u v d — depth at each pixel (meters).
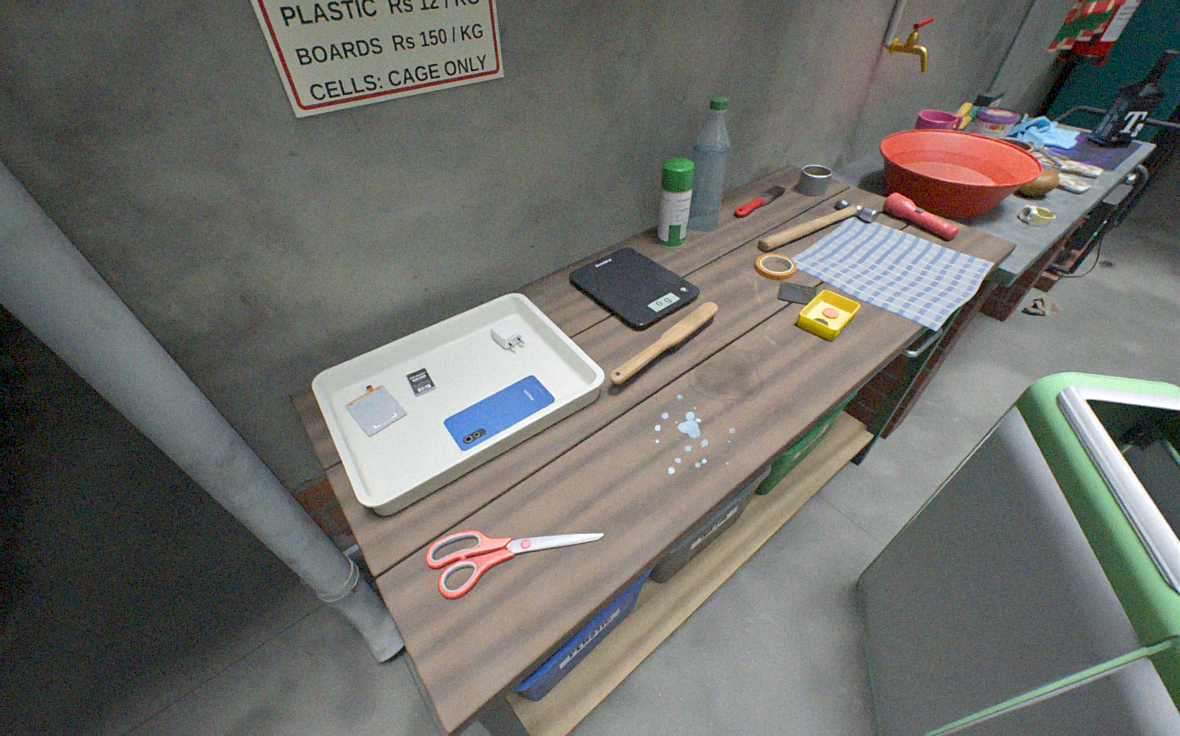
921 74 1.593
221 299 0.664
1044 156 1.555
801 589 1.332
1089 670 0.616
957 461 1.605
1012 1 1.727
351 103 0.631
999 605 0.788
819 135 1.402
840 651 1.222
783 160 1.355
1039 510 0.732
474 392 0.779
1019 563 0.758
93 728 1.156
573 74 0.812
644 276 0.970
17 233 0.451
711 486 0.648
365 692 1.191
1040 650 0.696
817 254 1.036
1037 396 0.767
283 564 1.428
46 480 1.665
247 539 1.487
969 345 1.996
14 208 0.447
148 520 1.544
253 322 0.707
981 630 0.822
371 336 0.841
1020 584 0.750
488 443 0.655
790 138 1.317
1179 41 2.198
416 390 0.778
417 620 0.540
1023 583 0.744
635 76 0.892
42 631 1.316
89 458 1.726
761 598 1.318
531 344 0.857
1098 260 2.397
